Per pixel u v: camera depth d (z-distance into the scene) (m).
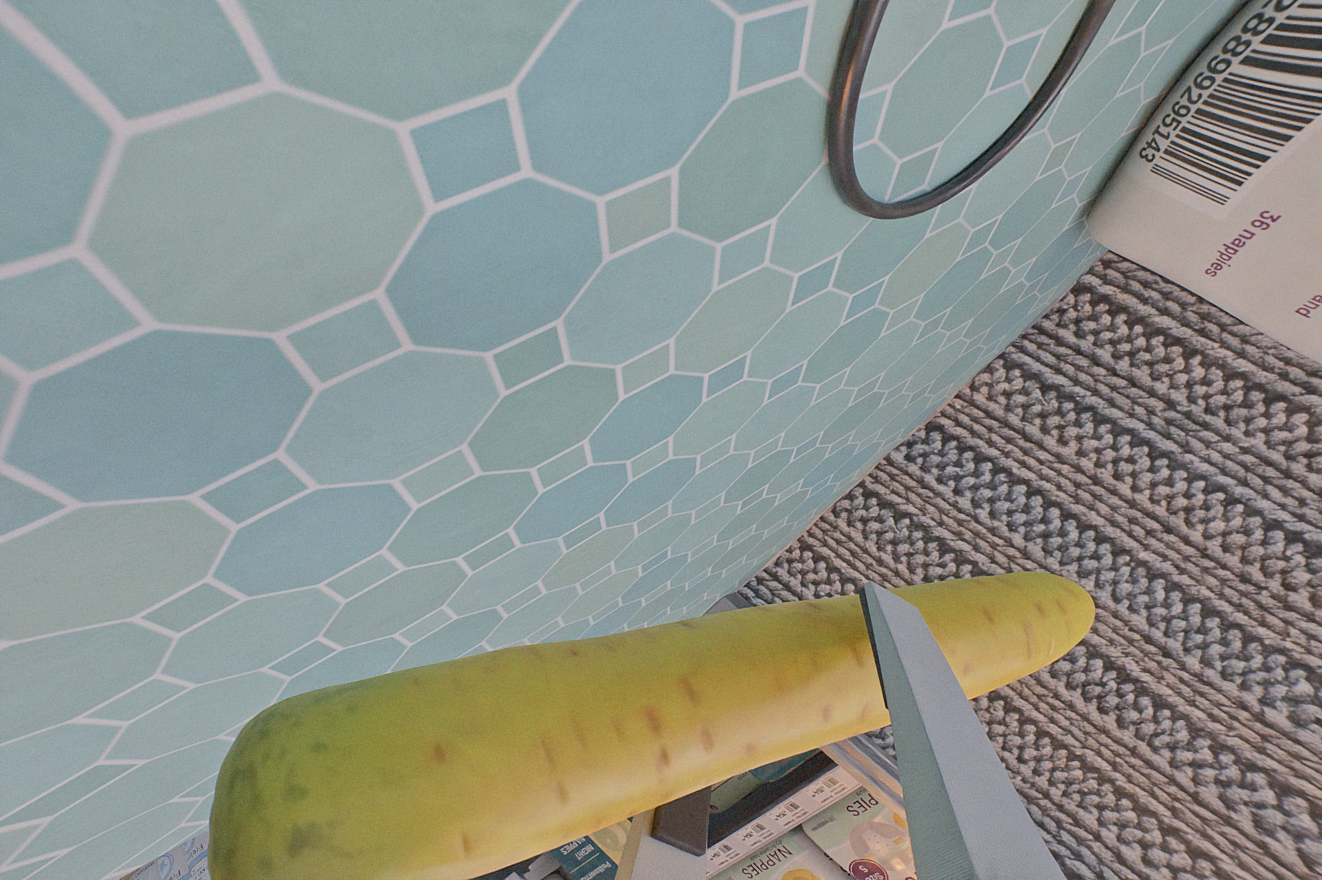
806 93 0.202
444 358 0.197
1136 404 0.584
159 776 0.284
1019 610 0.145
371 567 0.260
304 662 0.285
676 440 0.340
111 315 0.129
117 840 0.307
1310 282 0.369
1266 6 0.333
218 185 0.123
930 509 0.662
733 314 0.278
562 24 0.140
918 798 0.082
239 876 0.087
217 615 0.223
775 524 0.616
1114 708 0.584
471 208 0.163
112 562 0.177
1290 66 0.332
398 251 0.160
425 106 0.137
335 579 0.251
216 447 0.171
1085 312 0.603
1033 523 0.618
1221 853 0.558
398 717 0.100
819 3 0.176
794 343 0.336
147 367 0.142
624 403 0.280
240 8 0.105
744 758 0.116
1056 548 0.607
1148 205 0.408
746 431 0.390
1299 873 0.538
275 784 0.090
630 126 0.173
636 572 0.472
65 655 0.193
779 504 0.569
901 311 0.391
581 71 0.152
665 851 0.120
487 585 0.337
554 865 1.419
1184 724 0.562
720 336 0.285
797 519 0.656
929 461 0.658
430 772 0.095
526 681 0.110
